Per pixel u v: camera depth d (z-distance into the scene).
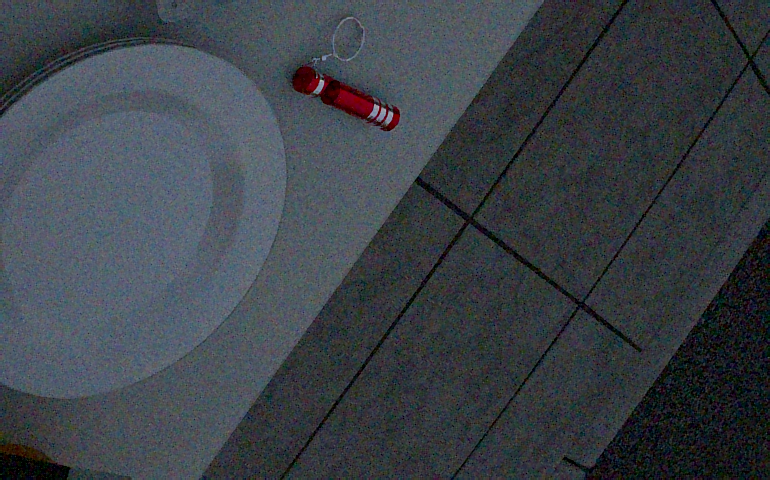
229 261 0.659
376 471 2.218
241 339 0.731
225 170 0.635
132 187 0.607
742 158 2.534
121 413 0.697
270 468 2.020
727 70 2.333
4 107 0.531
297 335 0.761
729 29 2.275
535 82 1.979
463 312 2.152
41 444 0.669
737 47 2.319
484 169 2.000
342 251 0.751
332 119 0.693
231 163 0.632
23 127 0.538
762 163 2.603
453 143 1.922
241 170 0.636
